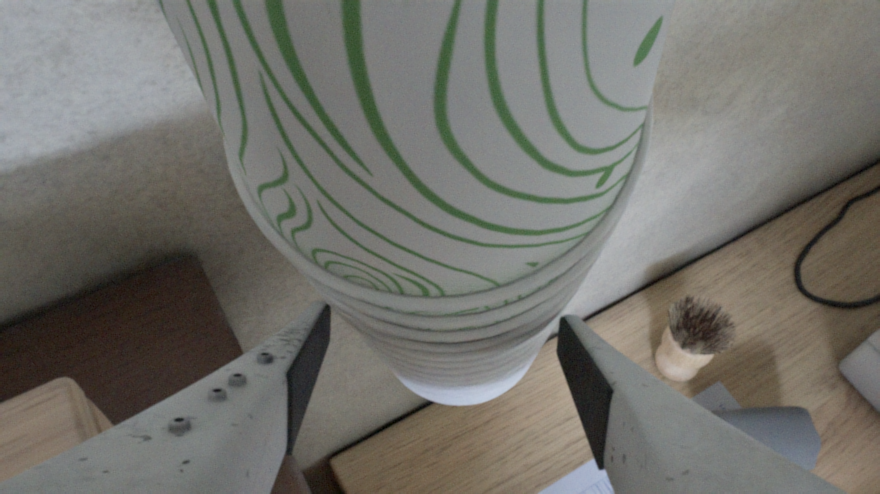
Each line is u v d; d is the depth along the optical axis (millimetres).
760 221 816
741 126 575
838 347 730
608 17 67
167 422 105
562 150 86
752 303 754
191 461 94
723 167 623
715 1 414
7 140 244
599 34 68
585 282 660
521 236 105
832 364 718
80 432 150
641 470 113
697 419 118
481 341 167
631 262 686
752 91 535
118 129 264
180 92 266
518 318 152
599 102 81
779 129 625
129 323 307
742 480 98
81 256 303
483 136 76
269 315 416
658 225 648
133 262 322
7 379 290
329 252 114
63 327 304
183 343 303
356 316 154
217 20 65
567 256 122
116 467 91
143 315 309
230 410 111
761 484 97
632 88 87
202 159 297
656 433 113
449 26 59
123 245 311
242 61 69
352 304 138
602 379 138
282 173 92
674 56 436
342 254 112
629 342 721
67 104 246
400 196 87
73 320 306
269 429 118
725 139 578
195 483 89
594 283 675
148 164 284
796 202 835
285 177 93
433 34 59
